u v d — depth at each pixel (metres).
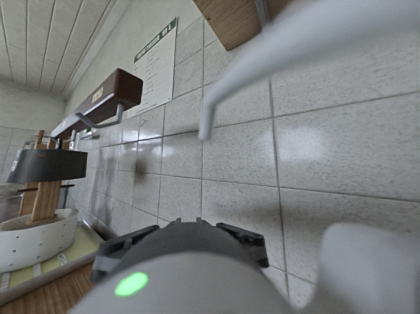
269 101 0.226
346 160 0.161
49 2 0.820
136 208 0.424
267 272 0.191
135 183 0.448
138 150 0.470
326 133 0.175
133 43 0.670
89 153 0.839
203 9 0.212
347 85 0.170
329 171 0.168
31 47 1.147
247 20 0.229
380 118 0.150
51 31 1.004
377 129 0.150
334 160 0.167
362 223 0.146
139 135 0.482
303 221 0.176
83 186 0.810
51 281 0.308
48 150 0.246
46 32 1.012
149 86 0.485
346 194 0.158
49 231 0.371
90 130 0.892
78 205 0.814
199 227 0.068
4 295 0.259
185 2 0.436
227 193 0.246
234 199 0.236
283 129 0.206
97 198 0.640
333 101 0.176
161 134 0.400
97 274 0.085
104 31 0.990
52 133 0.481
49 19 0.919
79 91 1.452
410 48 0.144
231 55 0.287
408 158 0.135
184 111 0.353
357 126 0.159
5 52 1.200
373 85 0.157
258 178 0.217
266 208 0.204
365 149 0.153
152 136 0.429
